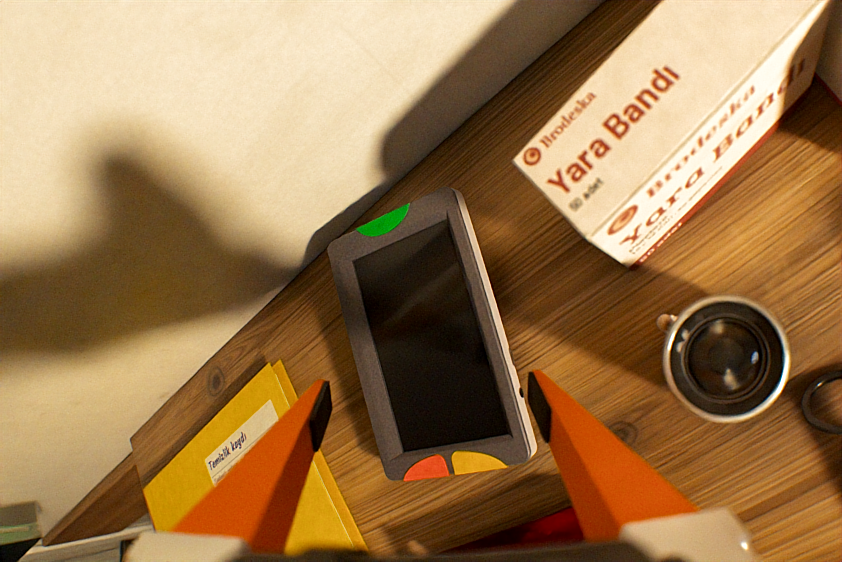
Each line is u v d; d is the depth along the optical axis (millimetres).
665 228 198
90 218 221
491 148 274
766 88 145
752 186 195
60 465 461
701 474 193
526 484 238
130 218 235
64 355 304
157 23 160
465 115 284
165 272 283
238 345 381
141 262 266
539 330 246
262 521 114
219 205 258
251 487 126
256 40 186
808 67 154
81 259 241
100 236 234
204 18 168
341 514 302
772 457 177
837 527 157
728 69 132
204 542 99
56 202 203
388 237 269
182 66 180
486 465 236
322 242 332
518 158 171
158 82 181
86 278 254
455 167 286
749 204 195
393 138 275
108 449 479
